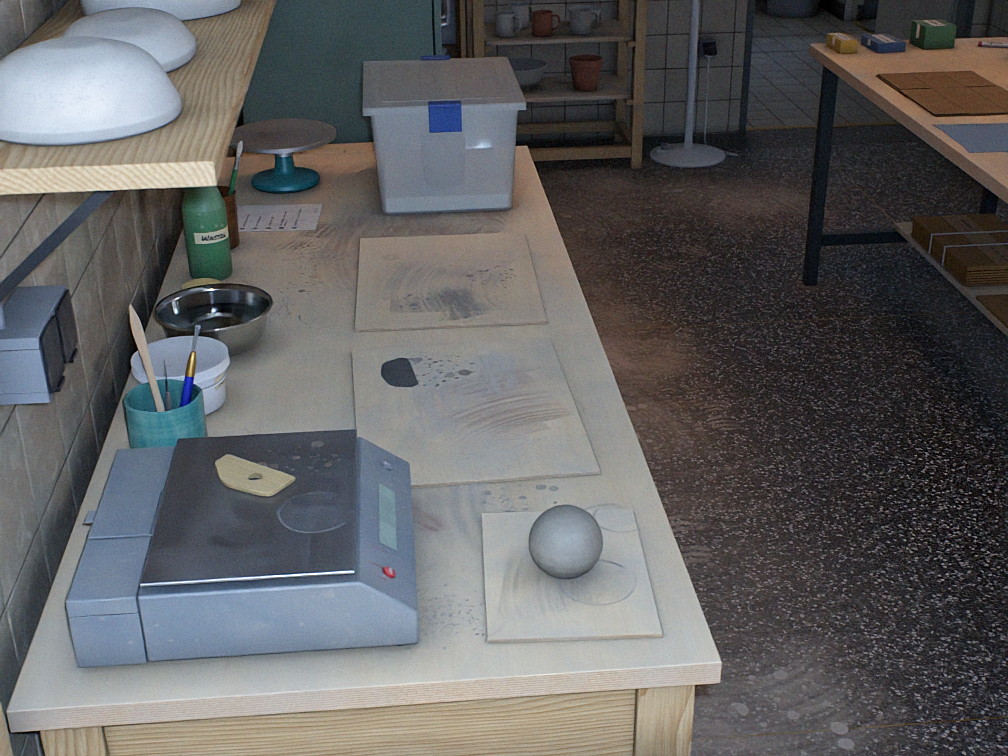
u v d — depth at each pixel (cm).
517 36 542.8
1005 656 268.2
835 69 391.0
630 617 137.0
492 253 231.2
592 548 140.4
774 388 376.6
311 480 144.3
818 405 366.9
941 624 277.9
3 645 133.1
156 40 136.4
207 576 128.3
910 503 320.7
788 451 344.2
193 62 140.9
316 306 212.5
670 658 131.7
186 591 128.2
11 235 143.2
